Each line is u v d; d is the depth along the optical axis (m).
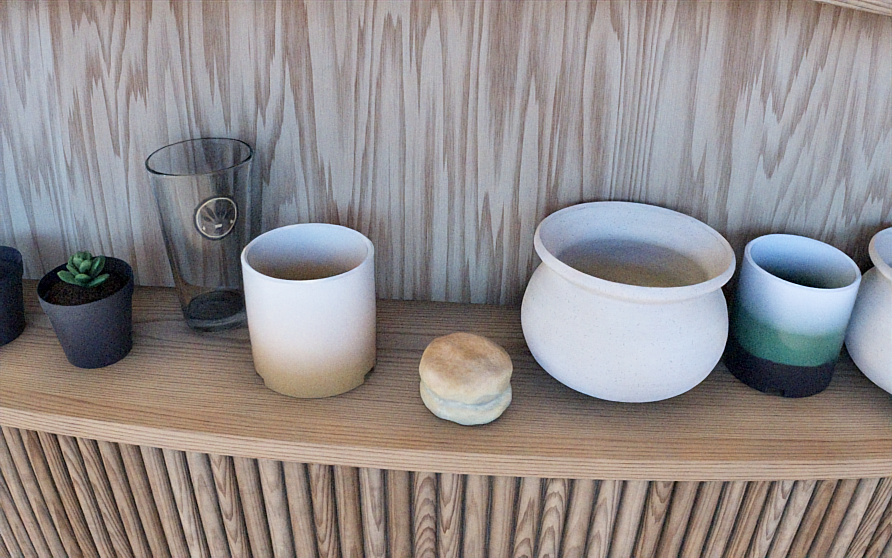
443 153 0.655
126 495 0.593
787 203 0.659
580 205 0.643
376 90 0.631
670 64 0.608
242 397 0.587
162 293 0.718
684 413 0.586
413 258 0.703
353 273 0.558
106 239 0.708
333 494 0.580
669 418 0.581
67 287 0.601
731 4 0.581
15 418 0.558
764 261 0.646
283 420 0.566
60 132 0.657
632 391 0.559
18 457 0.582
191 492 0.589
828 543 0.583
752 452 0.546
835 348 0.589
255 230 0.697
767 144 0.635
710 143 0.638
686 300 0.542
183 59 0.623
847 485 0.552
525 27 0.601
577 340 0.558
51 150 0.665
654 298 0.526
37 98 0.641
